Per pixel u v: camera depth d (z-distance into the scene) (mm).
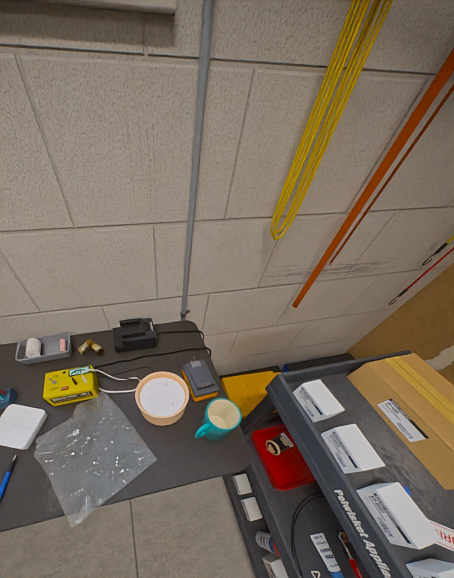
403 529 301
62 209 413
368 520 303
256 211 496
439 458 367
